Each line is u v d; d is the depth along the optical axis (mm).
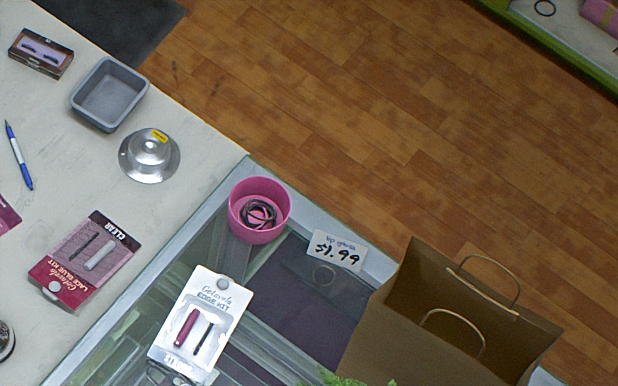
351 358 2301
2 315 2477
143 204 2556
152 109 2626
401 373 2237
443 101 3706
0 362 2436
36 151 2591
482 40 3776
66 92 2636
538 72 3744
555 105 3708
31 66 2648
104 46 3736
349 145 3654
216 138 2606
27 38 2663
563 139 3672
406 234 3567
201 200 2560
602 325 3486
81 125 2612
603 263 3547
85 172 2577
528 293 3514
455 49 3764
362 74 3731
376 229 3570
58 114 2619
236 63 3737
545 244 3563
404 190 3611
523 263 3543
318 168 3629
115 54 3727
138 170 2572
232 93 3704
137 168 2568
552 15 3681
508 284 3522
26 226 2538
